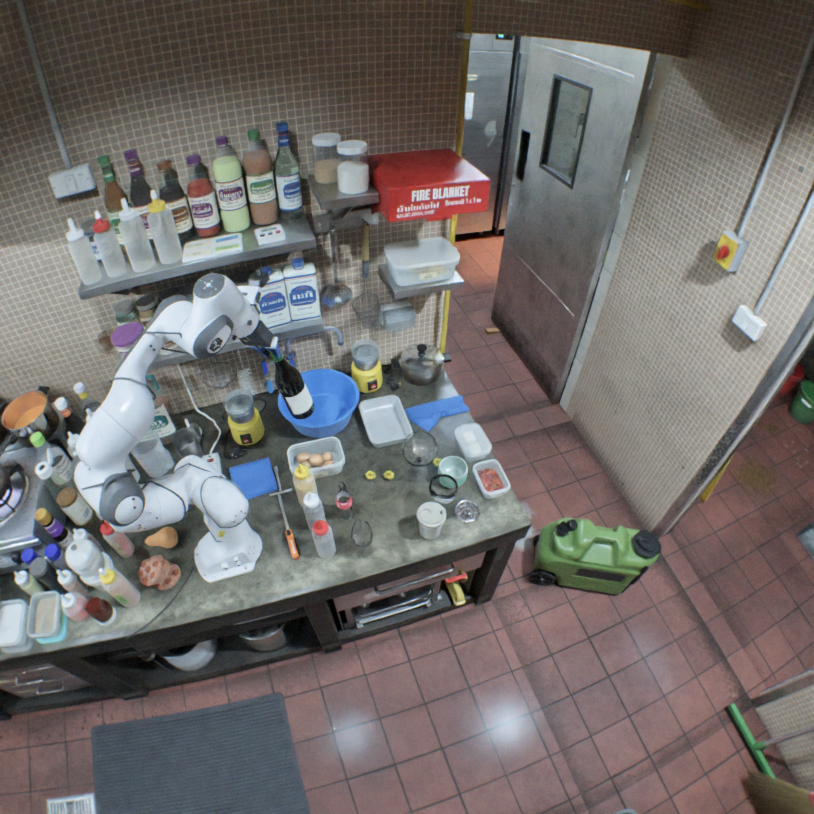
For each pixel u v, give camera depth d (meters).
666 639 2.039
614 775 1.650
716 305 1.692
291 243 1.303
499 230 4.502
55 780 1.513
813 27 0.953
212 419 1.860
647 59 1.547
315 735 1.773
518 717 1.835
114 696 1.774
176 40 0.991
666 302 1.953
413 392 1.987
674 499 2.178
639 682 1.911
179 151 1.207
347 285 1.748
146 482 1.060
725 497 2.573
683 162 1.629
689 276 1.786
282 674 1.939
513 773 1.679
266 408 1.914
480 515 1.615
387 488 1.680
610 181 2.001
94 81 0.981
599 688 1.905
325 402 1.939
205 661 1.833
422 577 1.672
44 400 1.527
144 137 1.140
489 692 1.910
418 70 1.259
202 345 0.982
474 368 3.243
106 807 1.477
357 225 1.568
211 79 1.097
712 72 1.349
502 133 3.626
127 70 0.997
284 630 1.851
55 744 1.614
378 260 1.714
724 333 1.689
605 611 2.148
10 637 1.181
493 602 2.190
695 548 2.359
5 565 1.327
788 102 1.134
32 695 1.645
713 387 1.808
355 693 1.900
